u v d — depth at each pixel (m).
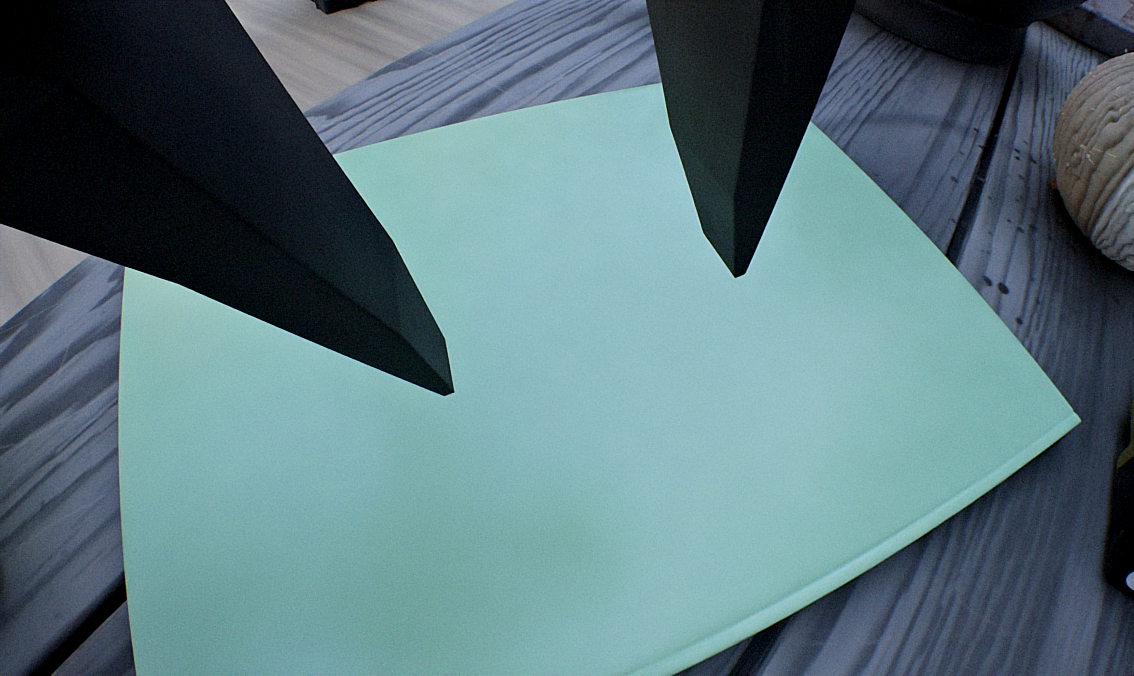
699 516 0.119
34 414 0.138
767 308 0.151
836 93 0.234
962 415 0.133
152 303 0.148
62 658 0.109
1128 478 0.123
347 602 0.107
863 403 0.135
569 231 0.164
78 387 0.144
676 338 0.145
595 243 0.162
